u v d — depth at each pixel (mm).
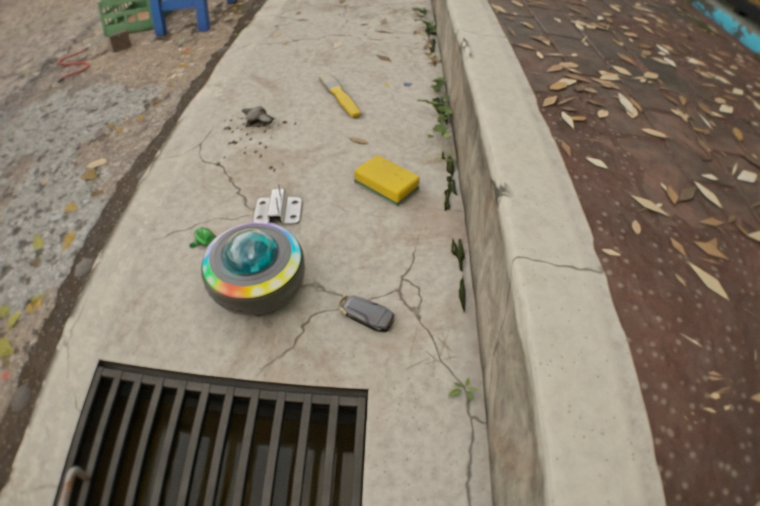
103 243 988
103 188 1130
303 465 503
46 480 441
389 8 1536
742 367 378
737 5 1299
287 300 626
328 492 482
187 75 1576
